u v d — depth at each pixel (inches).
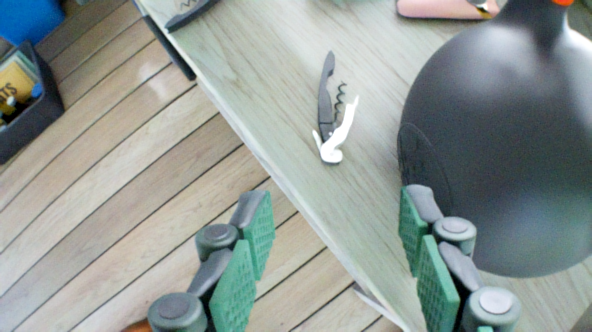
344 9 15.27
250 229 5.26
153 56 52.63
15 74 47.51
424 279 4.47
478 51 8.13
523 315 12.40
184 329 3.49
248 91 14.52
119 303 45.24
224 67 14.77
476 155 7.75
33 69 50.47
